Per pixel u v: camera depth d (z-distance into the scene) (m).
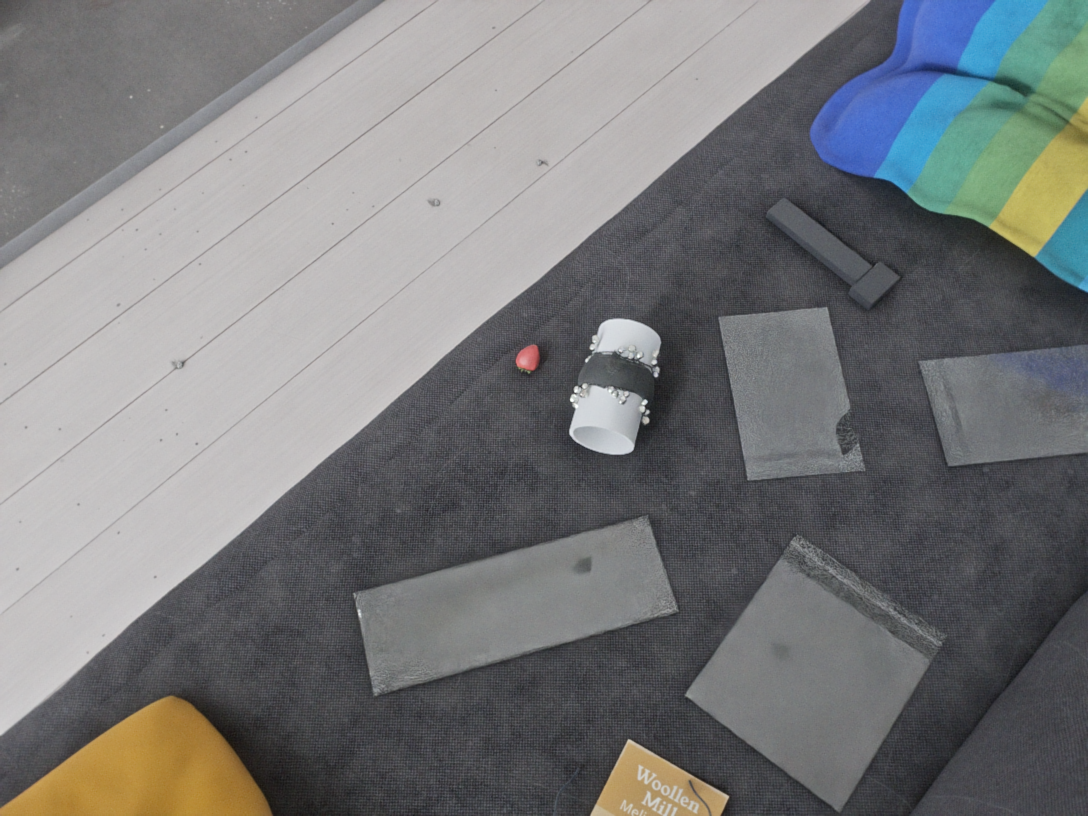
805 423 1.026
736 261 1.110
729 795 0.883
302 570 0.978
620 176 1.686
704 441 1.021
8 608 1.401
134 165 1.689
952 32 1.097
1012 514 0.982
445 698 0.921
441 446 1.028
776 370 1.053
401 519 0.996
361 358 1.552
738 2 1.843
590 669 0.928
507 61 1.796
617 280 1.105
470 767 0.895
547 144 1.717
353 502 1.005
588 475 1.010
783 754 0.895
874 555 0.968
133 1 1.821
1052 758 0.700
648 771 0.887
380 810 0.883
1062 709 0.741
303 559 0.982
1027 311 1.076
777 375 1.051
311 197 1.681
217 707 0.923
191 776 0.813
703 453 1.016
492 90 1.769
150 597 1.402
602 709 0.913
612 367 0.969
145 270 1.627
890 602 0.947
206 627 0.955
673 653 0.933
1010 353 1.056
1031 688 0.809
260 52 1.764
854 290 1.074
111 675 0.938
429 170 1.699
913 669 0.922
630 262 1.115
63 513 1.457
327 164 1.709
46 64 1.762
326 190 1.686
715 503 0.992
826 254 1.095
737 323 1.077
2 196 1.645
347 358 1.553
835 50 1.240
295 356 1.556
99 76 1.748
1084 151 1.012
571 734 0.905
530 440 1.027
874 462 1.007
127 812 0.764
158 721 0.867
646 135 1.721
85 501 1.464
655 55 1.795
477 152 1.713
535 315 1.086
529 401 1.045
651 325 1.078
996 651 0.928
